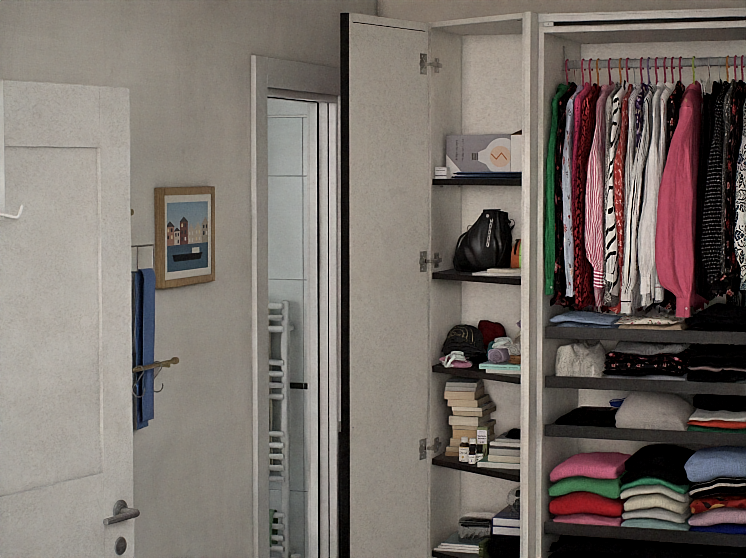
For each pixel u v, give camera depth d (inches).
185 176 196.86
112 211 160.79
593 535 228.84
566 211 227.00
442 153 244.94
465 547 242.97
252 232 215.17
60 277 155.10
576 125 228.15
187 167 197.31
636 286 231.69
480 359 244.92
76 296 157.15
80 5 173.06
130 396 164.07
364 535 229.39
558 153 227.90
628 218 224.26
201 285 201.54
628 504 227.91
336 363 245.02
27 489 152.06
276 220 265.51
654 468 227.28
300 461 266.66
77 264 157.13
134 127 184.70
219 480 207.51
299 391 266.04
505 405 254.43
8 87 147.78
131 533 164.86
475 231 244.26
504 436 240.47
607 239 225.33
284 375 262.70
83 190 157.56
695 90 229.76
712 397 229.65
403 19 257.00
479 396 247.02
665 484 226.27
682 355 225.59
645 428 227.48
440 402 246.50
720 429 224.56
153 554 191.10
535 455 229.76
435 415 244.33
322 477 247.22
